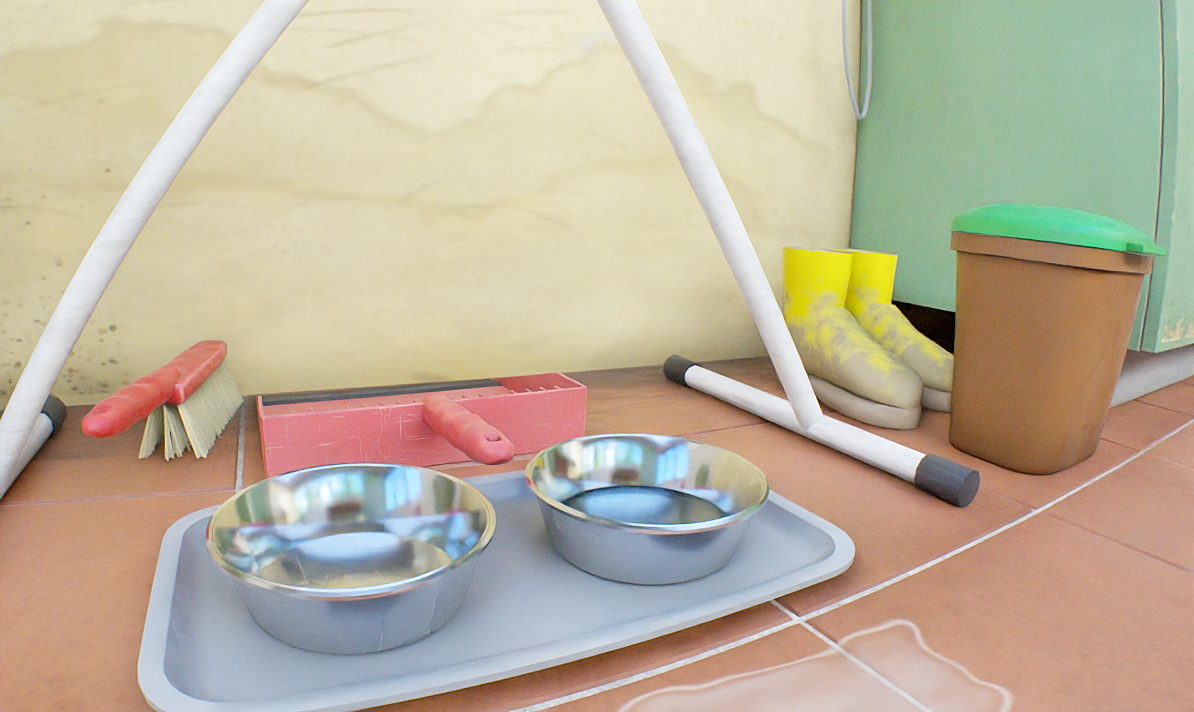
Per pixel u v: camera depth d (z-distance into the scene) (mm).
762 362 854
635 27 400
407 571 314
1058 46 612
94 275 336
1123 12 533
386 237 641
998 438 493
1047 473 472
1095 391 468
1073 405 455
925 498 438
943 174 778
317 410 562
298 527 329
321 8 565
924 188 807
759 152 829
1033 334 456
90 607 255
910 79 806
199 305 570
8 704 181
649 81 417
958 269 522
